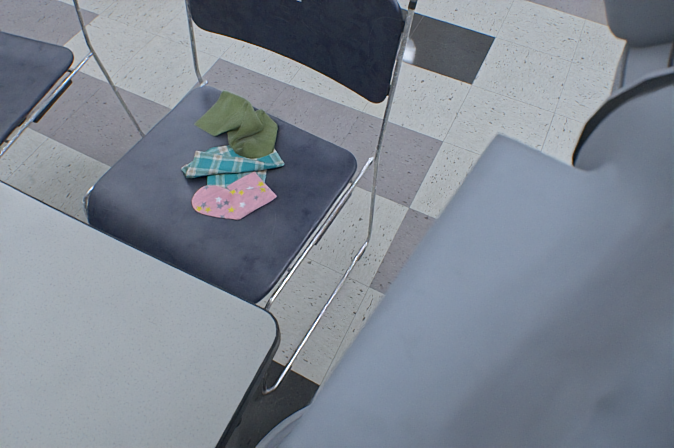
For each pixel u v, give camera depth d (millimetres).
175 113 1144
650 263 148
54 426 509
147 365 544
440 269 201
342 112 1752
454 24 2004
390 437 166
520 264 202
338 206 1025
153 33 1988
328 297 1375
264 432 1191
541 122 1718
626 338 116
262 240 964
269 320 570
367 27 882
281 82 1834
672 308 109
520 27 1993
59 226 640
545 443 105
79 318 573
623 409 103
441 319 190
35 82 1207
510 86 1813
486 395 161
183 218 993
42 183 1593
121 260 614
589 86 1813
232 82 1835
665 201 195
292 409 1219
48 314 576
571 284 189
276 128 1109
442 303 194
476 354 180
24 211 653
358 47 922
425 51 1918
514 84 1818
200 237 970
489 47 1928
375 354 183
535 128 1703
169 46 1944
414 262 203
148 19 2036
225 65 1884
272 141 1087
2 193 669
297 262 954
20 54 1267
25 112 1154
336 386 177
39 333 564
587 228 210
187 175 1033
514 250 206
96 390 530
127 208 1009
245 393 528
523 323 184
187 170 1048
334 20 921
